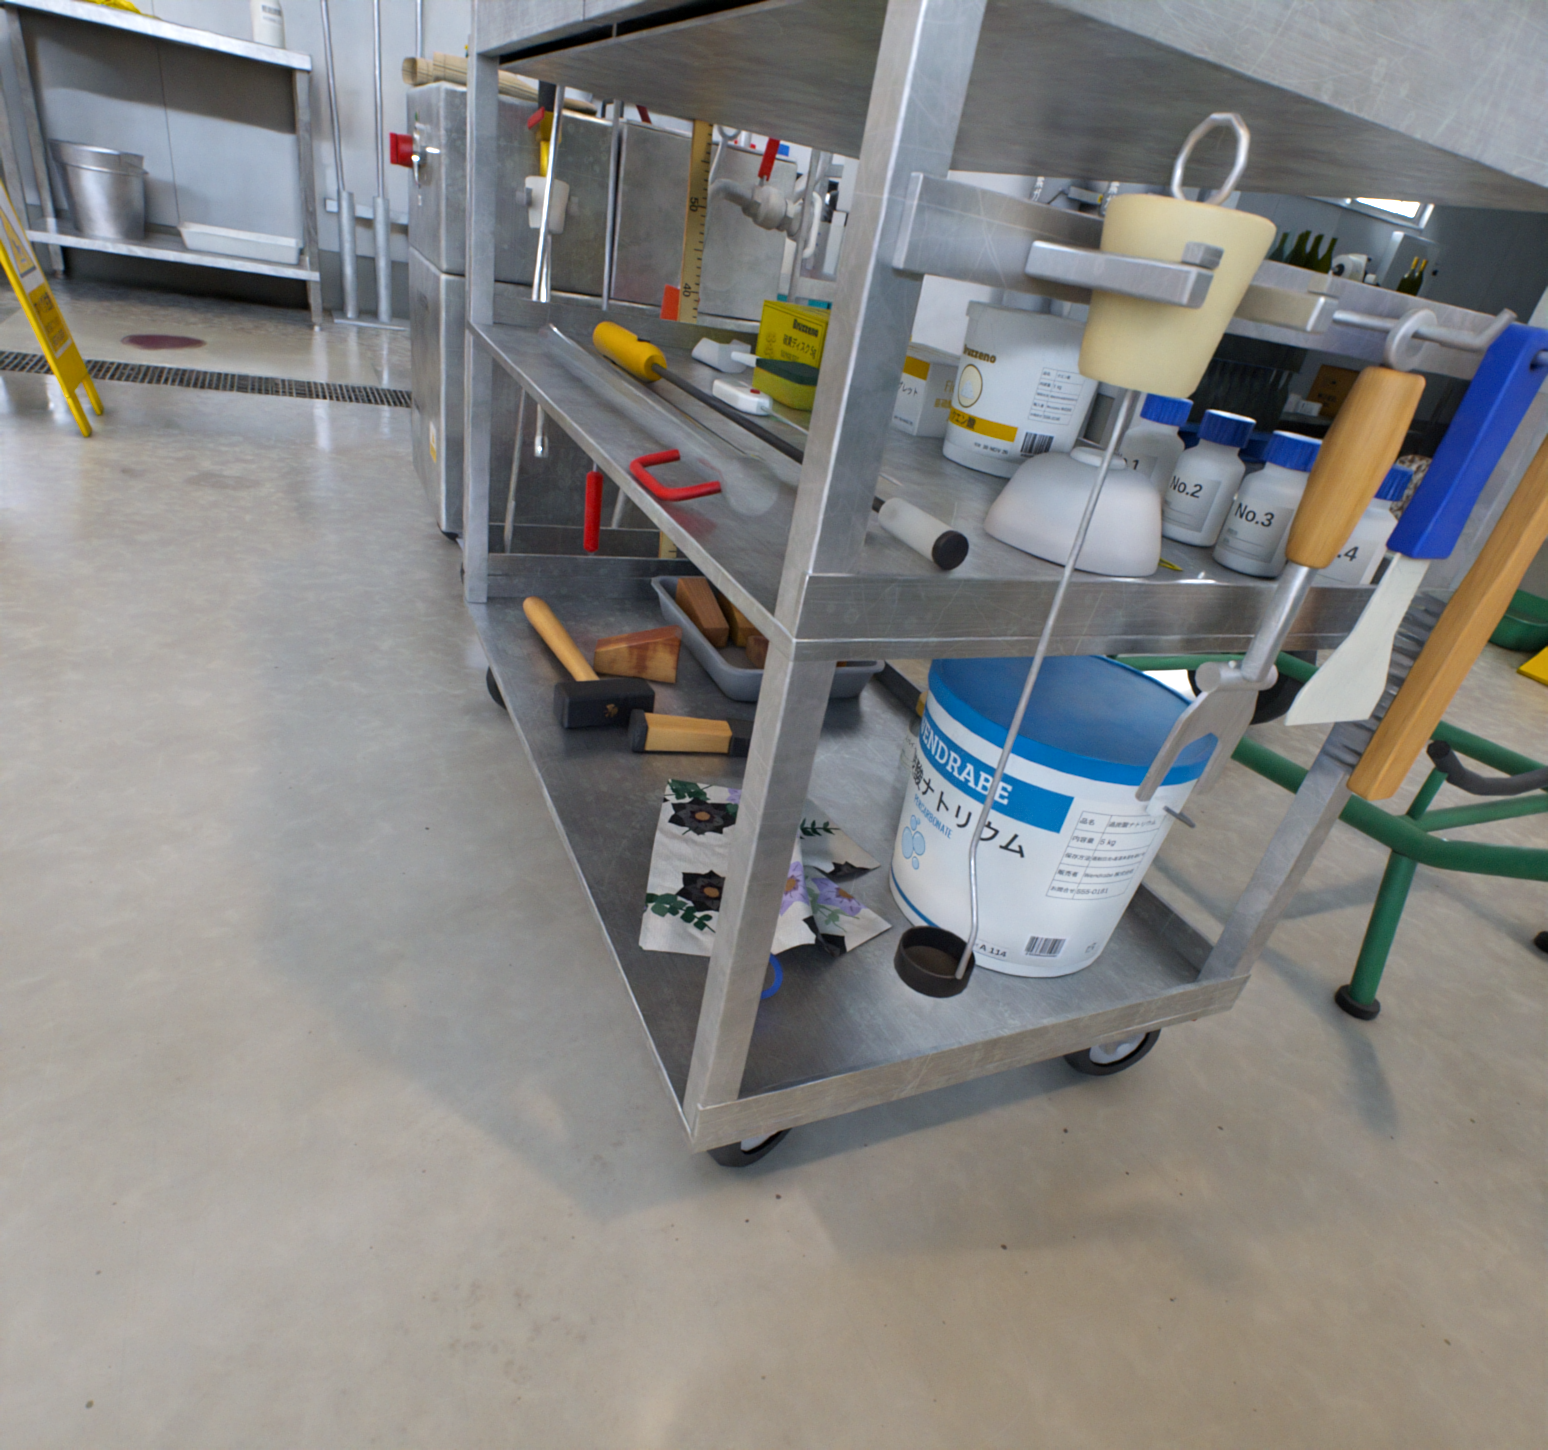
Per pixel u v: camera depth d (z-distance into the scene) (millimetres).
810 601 418
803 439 839
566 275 1407
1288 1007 1066
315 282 3550
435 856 1031
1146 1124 877
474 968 897
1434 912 1307
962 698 728
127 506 1748
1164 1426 643
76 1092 715
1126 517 609
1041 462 632
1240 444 710
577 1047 837
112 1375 561
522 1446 567
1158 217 323
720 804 946
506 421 1480
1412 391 420
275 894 936
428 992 862
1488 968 1209
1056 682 798
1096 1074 906
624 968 724
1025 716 725
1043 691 775
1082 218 369
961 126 715
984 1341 672
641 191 1389
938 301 4744
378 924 925
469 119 1125
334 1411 566
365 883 973
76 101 3451
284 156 3771
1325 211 5989
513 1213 693
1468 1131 944
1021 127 661
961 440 857
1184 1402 660
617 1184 728
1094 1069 901
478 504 1212
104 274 3728
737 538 544
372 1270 640
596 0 617
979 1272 718
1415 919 1282
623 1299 653
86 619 1351
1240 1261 767
